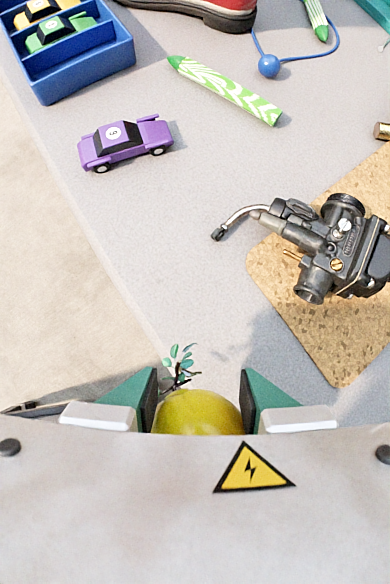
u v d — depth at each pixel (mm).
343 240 179
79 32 211
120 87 230
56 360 897
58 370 892
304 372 202
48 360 895
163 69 235
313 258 183
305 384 201
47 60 218
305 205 188
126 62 225
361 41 258
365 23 264
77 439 68
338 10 265
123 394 105
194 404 120
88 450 64
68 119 223
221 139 226
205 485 55
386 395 202
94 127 222
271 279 208
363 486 51
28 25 217
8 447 59
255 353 203
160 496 52
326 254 178
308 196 222
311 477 55
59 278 936
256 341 204
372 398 201
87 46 228
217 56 241
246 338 204
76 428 72
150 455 64
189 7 234
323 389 201
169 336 202
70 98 226
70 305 925
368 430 68
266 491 53
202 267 209
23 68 196
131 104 227
